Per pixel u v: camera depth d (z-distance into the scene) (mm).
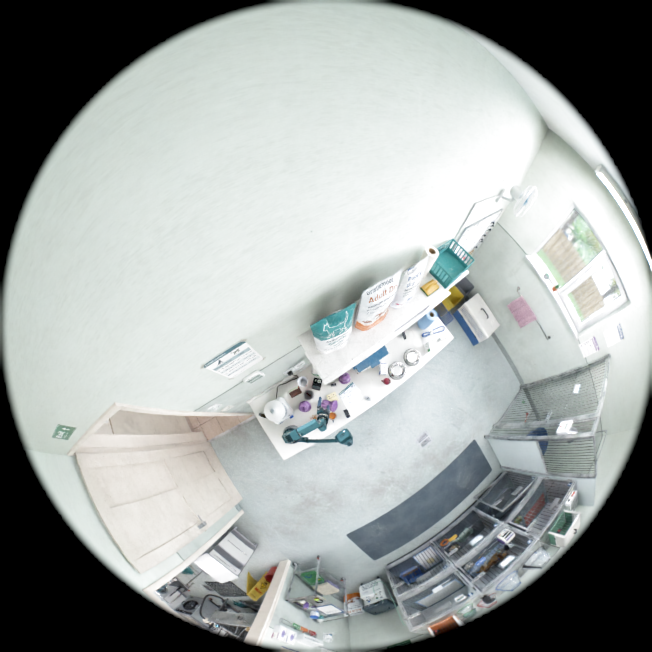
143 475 880
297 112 224
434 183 601
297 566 1463
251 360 972
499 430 1955
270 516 1839
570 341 1275
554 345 1554
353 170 411
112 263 227
